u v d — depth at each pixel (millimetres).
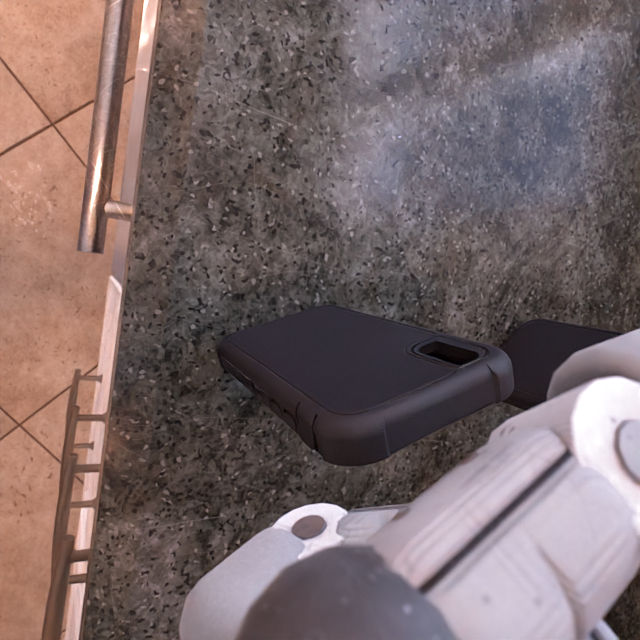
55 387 1060
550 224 393
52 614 365
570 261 411
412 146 322
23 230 992
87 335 1074
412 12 308
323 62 286
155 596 285
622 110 414
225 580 68
